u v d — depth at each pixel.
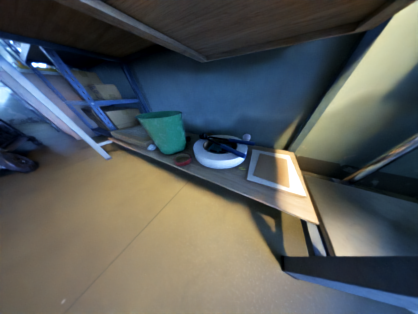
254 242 0.339
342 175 0.547
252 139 0.671
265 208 0.438
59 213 0.442
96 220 0.413
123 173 0.660
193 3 0.156
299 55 0.366
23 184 0.597
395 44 0.277
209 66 0.524
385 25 0.244
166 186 0.557
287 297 0.247
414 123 0.341
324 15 0.189
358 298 0.243
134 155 0.858
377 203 0.370
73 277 0.283
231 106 0.600
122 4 0.154
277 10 0.174
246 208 0.440
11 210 0.459
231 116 0.640
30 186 0.582
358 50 0.279
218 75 0.530
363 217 0.331
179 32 0.228
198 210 0.438
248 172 0.399
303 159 0.593
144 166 0.720
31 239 0.362
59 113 0.558
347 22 0.210
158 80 0.735
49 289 0.266
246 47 0.312
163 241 0.348
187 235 0.361
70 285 0.271
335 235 0.292
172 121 0.435
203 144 0.533
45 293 0.261
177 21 0.193
